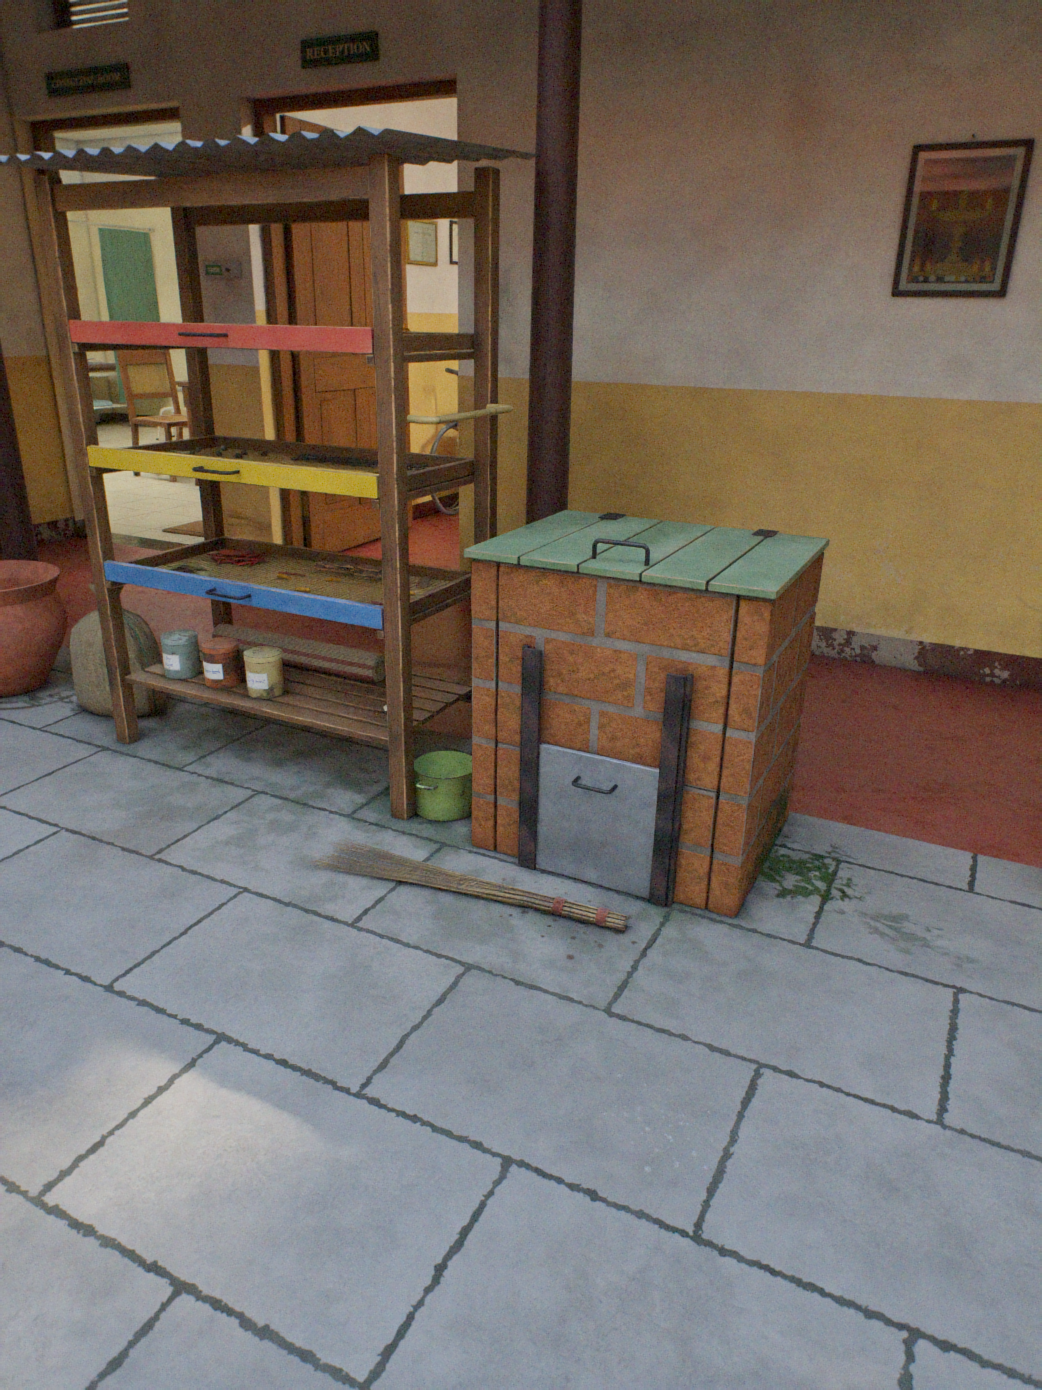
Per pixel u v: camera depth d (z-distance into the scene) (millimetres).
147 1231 1410
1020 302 3201
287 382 4789
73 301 2534
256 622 4168
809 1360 1251
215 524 3136
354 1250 1387
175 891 2233
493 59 3714
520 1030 1819
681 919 2163
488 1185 1494
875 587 3704
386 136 1879
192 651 2882
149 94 4458
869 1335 1283
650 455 3937
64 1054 1741
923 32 3086
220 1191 1476
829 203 3359
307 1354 1247
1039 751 3044
